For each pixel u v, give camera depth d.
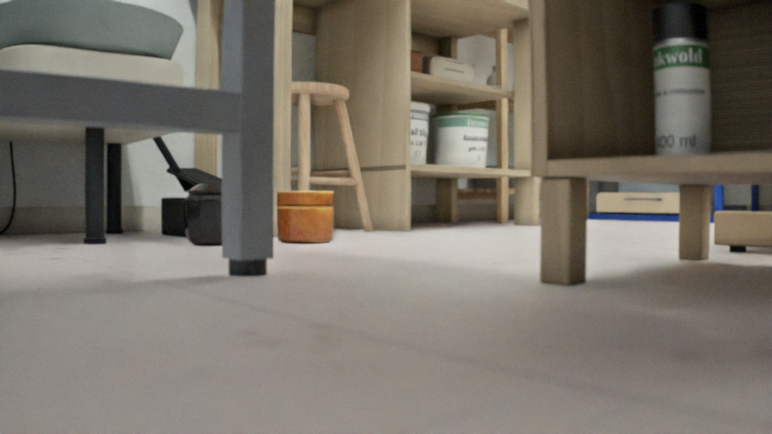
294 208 1.333
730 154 0.541
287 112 1.572
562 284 0.686
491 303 0.574
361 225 2.015
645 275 0.771
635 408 0.273
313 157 2.260
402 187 1.872
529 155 2.279
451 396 0.300
